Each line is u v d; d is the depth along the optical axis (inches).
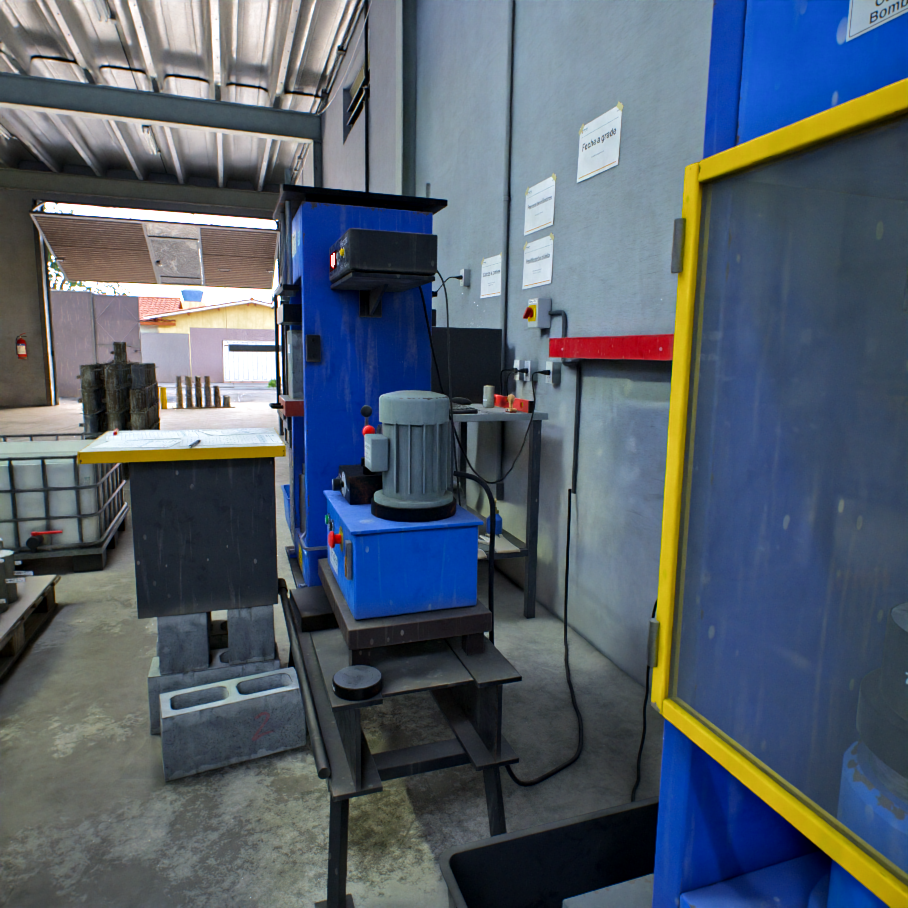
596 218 98.68
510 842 49.67
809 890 27.93
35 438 329.41
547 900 51.21
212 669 79.50
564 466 110.82
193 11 268.92
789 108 20.98
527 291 122.10
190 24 279.84
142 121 334.60
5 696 86.31
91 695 86.88
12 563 102.06
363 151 258.04
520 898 50.37
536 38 115.21
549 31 110.62
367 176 249.50
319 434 68.48
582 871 52.09
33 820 63.81
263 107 349.64
